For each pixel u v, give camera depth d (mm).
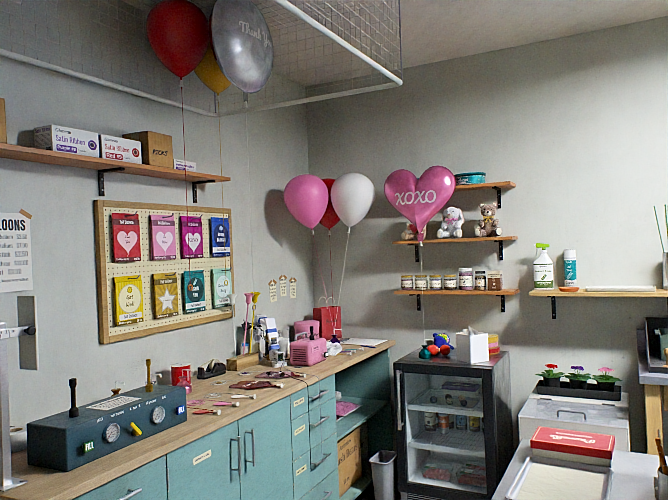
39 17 2275
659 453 1308
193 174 2783
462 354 3249
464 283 3488
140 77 2728
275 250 3720
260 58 2594
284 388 2617
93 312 2450
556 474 1556
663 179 3136
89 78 2398
